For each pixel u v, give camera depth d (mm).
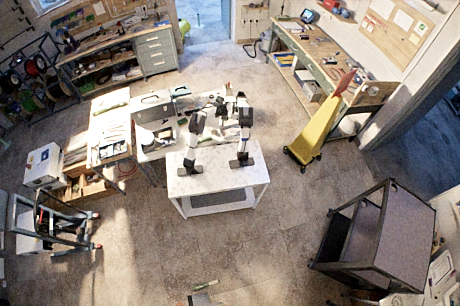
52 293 1908
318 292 1796
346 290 1765
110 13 2218
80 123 2830
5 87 2189
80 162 2040
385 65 1473
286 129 2529
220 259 2003
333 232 1828
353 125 2149
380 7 1157
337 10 1540
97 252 2086
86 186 2114
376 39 1427
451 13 553
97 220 2226
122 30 2298
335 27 1924
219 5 4183
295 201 2172
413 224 975
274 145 2447
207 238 2089
